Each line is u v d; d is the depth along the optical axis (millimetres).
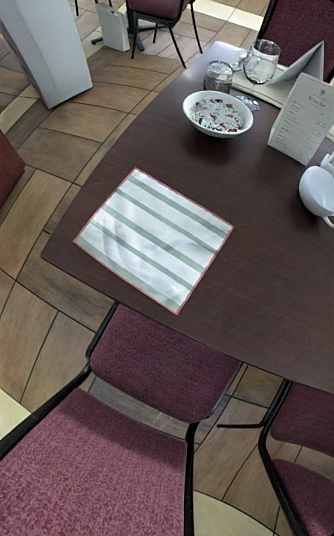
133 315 675
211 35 1787
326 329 399
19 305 1134
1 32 1168
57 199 1268
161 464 412
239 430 1004
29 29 901
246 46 1753
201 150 479
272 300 412
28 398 1018
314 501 419
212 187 459
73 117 1421
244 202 453
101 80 1534
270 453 957
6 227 1231
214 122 453
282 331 399
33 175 1308
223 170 469
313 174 432
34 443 308
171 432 1005
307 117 368
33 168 1321
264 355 390
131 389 633
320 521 385
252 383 1066
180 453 481
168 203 448
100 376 647
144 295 412
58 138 1375
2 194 1149
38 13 879
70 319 1126
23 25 884
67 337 1106
